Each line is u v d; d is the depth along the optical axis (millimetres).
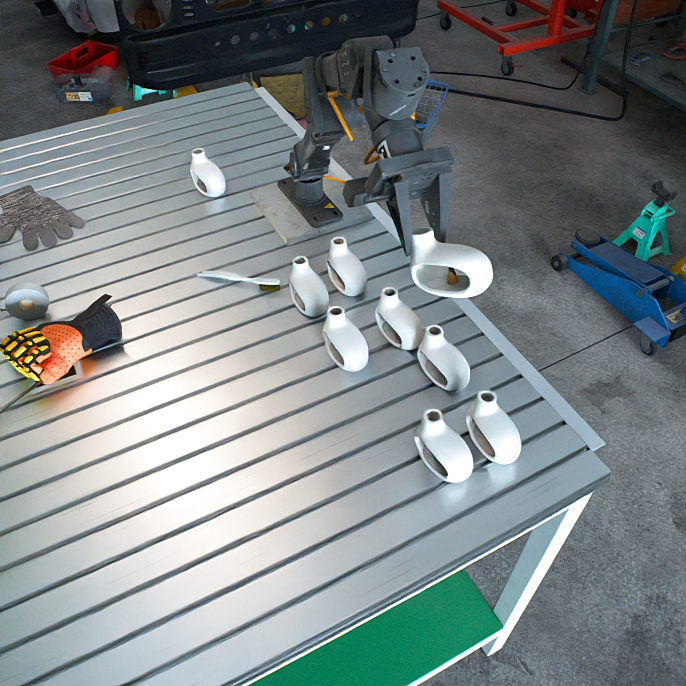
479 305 2522
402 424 1079
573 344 2391
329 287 1300
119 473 1007
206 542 933
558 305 2529
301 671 1401
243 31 2757
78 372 1143
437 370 1146
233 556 920
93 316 1150
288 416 1101
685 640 1674
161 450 1037
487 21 4387
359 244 1393
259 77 3795
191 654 839
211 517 973
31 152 1628
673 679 1608
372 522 960
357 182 894
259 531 951
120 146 1648
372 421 1082
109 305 1257
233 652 831
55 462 1018
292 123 1739
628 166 3216
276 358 1172
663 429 2137
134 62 2663
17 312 1206
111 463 1019
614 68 3519
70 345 1103
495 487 1001
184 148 1643
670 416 2173
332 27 2961
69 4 3428
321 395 1117
